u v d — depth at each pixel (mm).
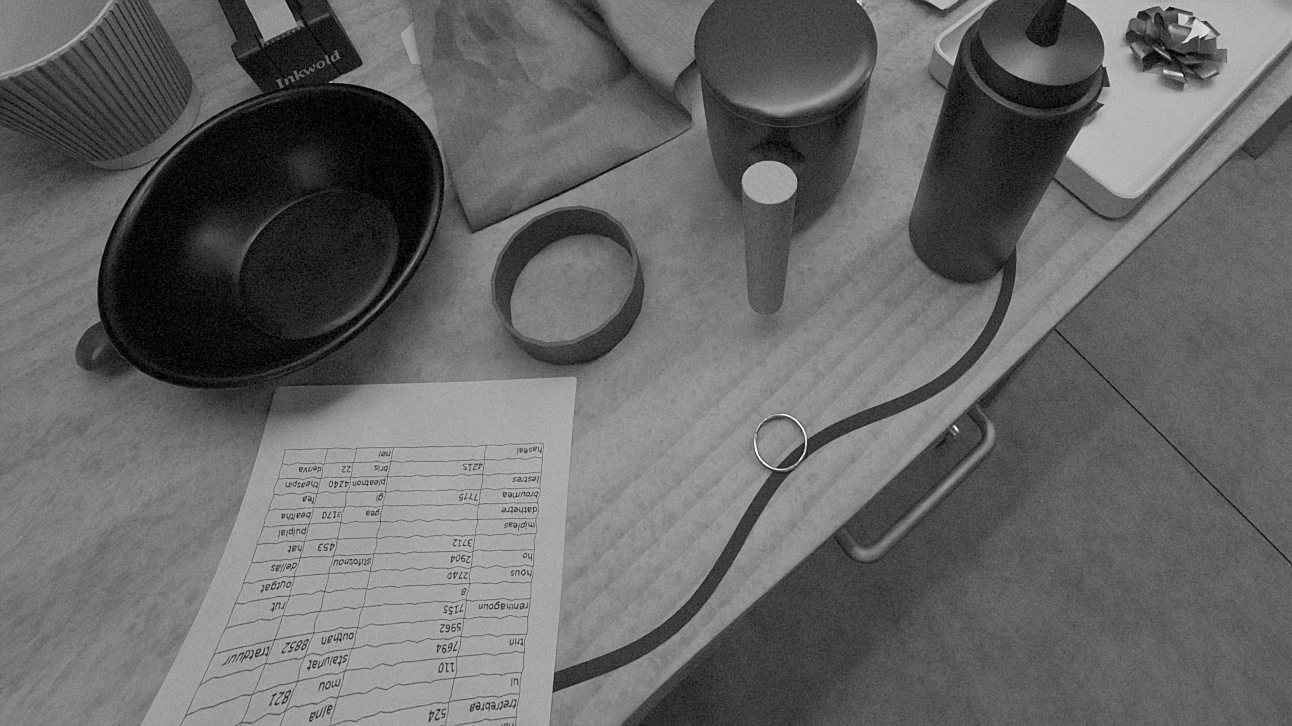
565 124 485
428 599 336
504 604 334
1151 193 458
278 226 445
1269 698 997
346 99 441
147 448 374
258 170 448
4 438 382
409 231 437
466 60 503
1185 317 1293
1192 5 543
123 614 339
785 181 345
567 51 491
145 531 354
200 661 327
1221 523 1102
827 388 392
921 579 1068
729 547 349
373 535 351
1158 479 1141
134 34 427
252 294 419
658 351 404
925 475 1152
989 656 1011
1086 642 1019
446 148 474
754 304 386
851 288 424
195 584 342
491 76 498
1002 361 400
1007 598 1051
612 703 314
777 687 992
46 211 453
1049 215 450
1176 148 471
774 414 381
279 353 393
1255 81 495
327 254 434
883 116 492
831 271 430
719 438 379
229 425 380
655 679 319
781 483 366
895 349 404
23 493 368
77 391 391
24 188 463
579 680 318
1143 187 428
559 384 393
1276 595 1052
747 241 360
